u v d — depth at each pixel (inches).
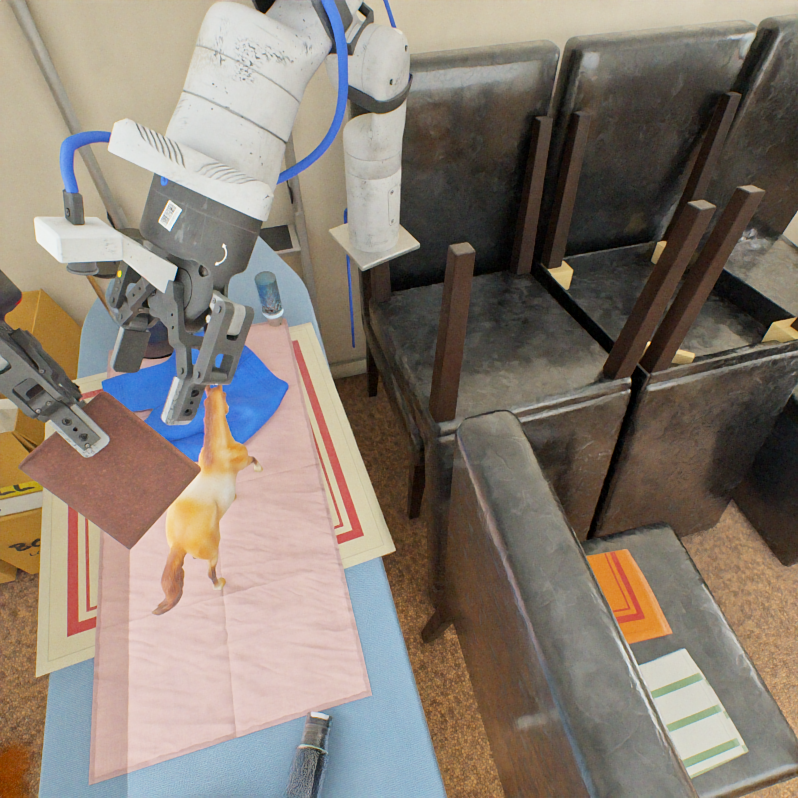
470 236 50.41
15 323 49.25
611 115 45.02
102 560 23.33
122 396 28.20
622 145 47.46
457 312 29.70
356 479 25.91
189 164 10.91
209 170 11.01
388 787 18.68
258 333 31.62
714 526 59.84
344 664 20.98
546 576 16.09
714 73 44.79
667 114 46.36
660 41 41.73
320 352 30.83
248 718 19.83
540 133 43.03
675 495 52.92
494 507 17.68
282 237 49.41
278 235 49.46
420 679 51.18
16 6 32.20
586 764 13.62
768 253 61.32
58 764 18.96
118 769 18.86
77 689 20.38
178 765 18.98
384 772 18.94
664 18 45.35
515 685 20.12
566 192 47.42
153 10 35.21
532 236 49.63
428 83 38.96
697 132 48.78
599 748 13.55
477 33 42.09
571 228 53.35
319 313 62.69
